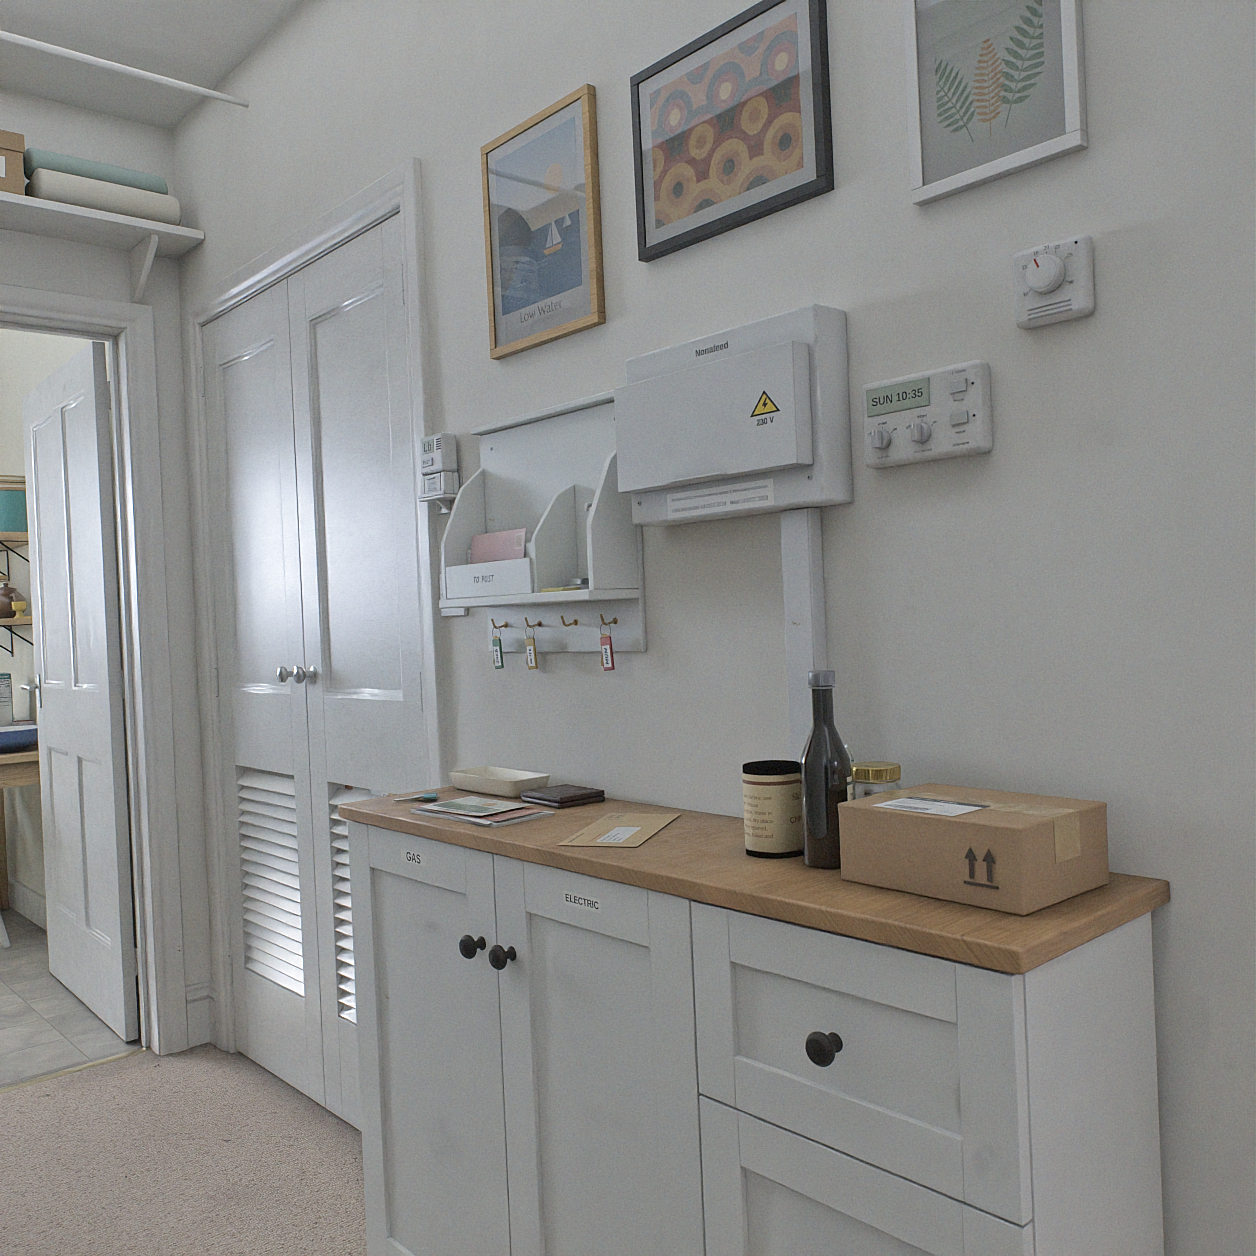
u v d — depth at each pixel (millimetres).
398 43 2217
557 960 1465
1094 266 1190
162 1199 2274
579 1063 1438
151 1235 2140
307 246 2515
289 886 2762
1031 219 1240
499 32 1965
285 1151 2459
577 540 1838
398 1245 1805
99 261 2994
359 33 2330
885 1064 1079
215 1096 2766
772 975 1184
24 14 2517
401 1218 1803
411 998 1751
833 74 1433
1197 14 1103
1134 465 1166
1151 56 1137
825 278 1455
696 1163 1271
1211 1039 1131
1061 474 1226
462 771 2002
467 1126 1644
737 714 1602
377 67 2281
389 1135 1822
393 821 1736
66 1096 2805
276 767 2780
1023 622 1266
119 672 3144
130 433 3037
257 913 2945
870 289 1404
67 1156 2480
